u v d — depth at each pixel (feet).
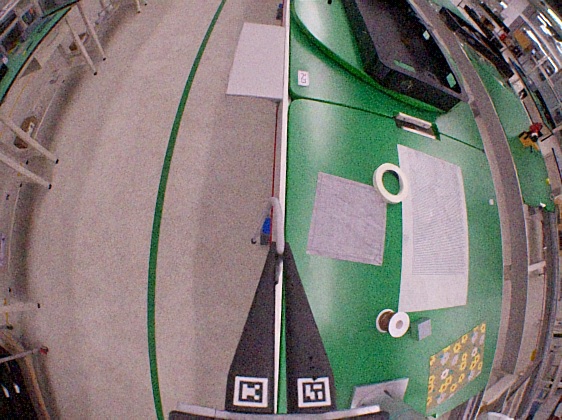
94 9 5.538
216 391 3.533
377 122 2.238
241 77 2.156
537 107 4.694
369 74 2.217
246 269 4.225
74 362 3.014
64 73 3.917
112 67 4.839
